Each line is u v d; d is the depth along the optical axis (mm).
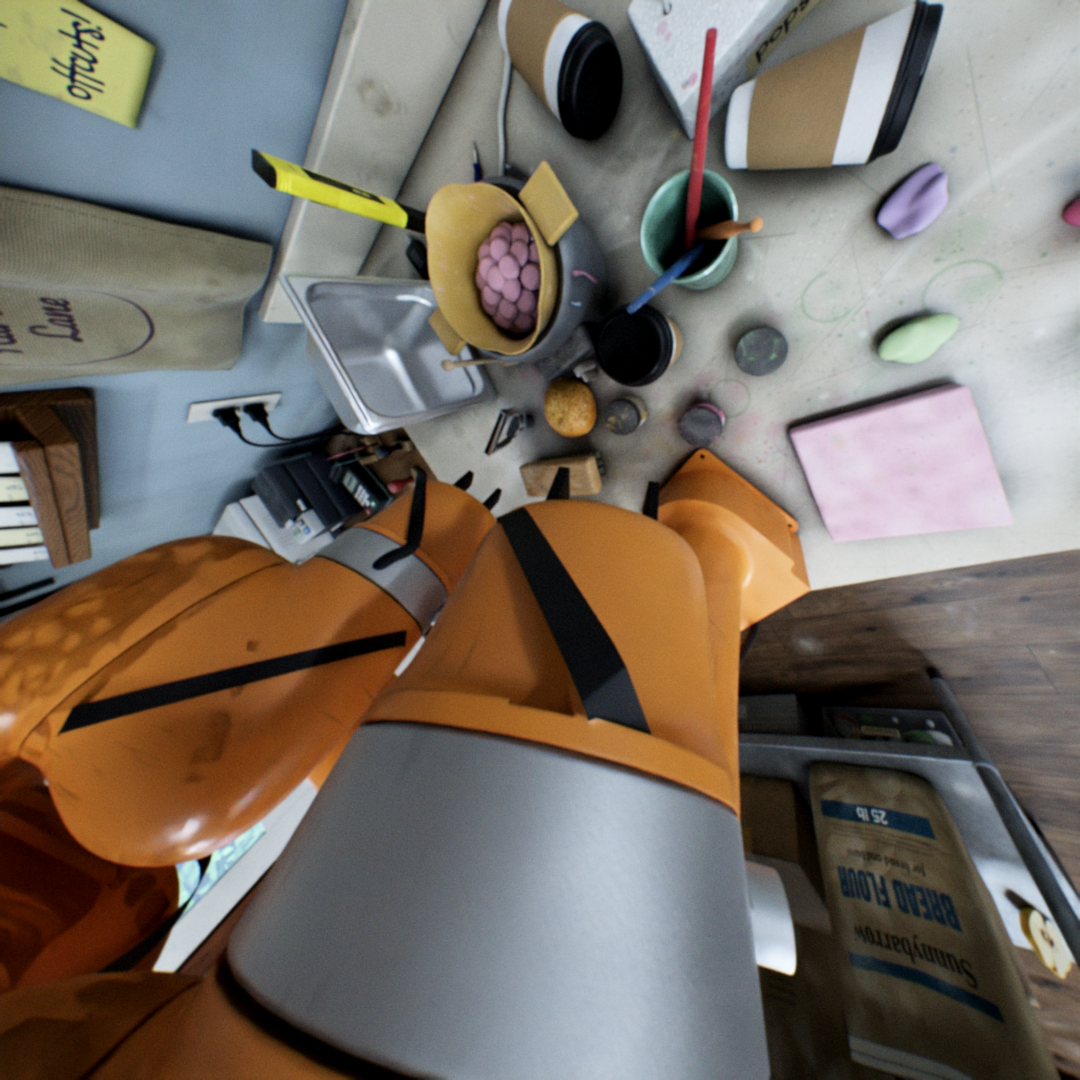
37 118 257
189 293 372
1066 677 996
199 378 542
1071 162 203
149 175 310
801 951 1085
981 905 779
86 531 626
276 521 895
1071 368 225
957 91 212
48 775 112
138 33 247
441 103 360
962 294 235
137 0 236
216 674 123
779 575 274
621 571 78
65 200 294
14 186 280
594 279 296
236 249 375
